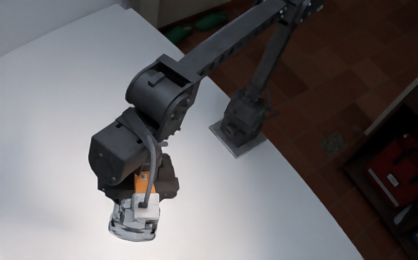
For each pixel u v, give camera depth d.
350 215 1.861
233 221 1.083
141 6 1.636
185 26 2.165
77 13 1.280
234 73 2.101
